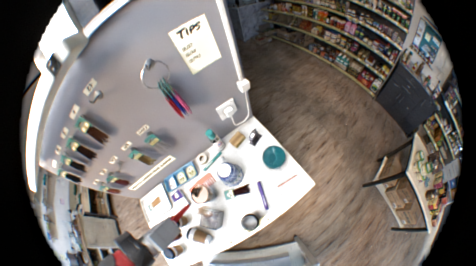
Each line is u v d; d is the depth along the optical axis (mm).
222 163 518
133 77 242
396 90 946
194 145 598
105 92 207
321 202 1108
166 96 299
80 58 102
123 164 386
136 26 162
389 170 736
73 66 95
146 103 317
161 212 558
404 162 904
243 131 697
